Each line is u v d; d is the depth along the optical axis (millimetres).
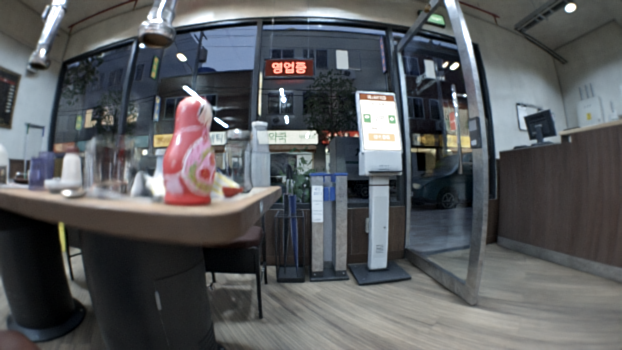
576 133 1024
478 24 2137
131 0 1662
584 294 631
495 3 1782
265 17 2008
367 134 1662
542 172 1406
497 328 742
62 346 441
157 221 236
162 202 299
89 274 404
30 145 1497
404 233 1974
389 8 2066
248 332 950
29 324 379
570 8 1199
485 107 2139
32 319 402
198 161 283
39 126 1624
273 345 864
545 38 2006
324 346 862
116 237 422
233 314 1101
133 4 1829
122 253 425
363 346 844
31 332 367
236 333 931
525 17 1637
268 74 1889
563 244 1106
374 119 1692
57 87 1838
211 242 245
